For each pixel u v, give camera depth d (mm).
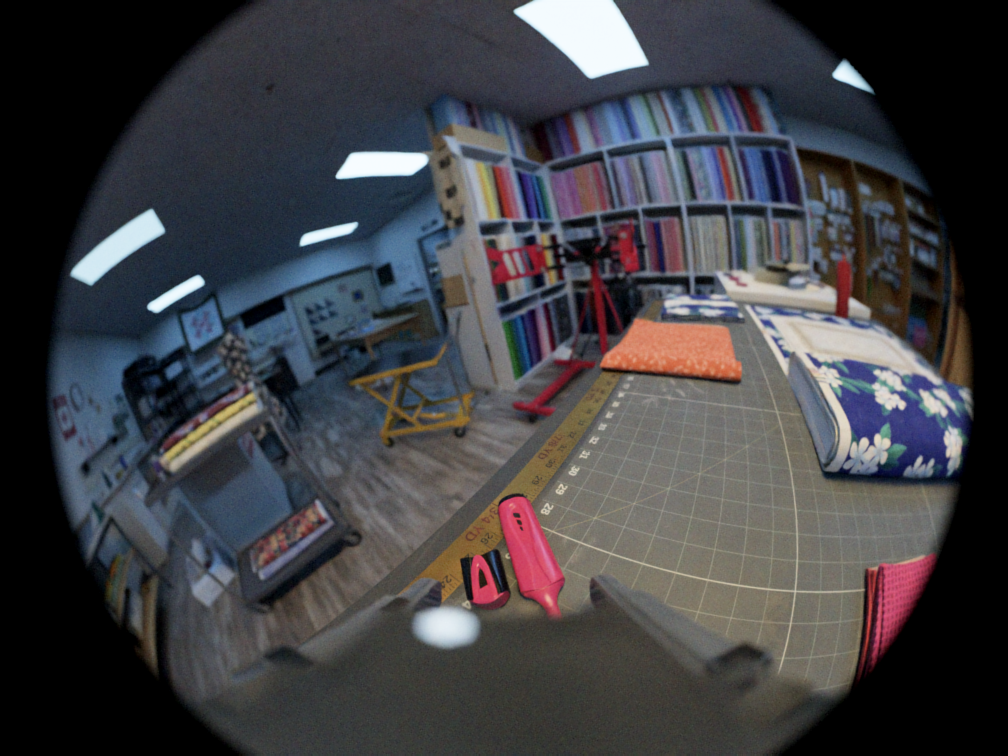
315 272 4815
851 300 386
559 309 2967
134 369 1169
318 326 5274
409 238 4772
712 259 1938
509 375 2400
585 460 258
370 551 1120
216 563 716
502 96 1540
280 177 1510
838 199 802
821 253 1300
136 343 1435
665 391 329
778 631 52
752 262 1676
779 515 123
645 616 57
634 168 1941
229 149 669
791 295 525
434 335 5549
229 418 700
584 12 444
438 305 5320
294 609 725
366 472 1767
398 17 365
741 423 229
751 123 926
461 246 1990
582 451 271
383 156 2142
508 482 255
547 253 2683
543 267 1943
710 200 1658
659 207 2084
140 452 912
